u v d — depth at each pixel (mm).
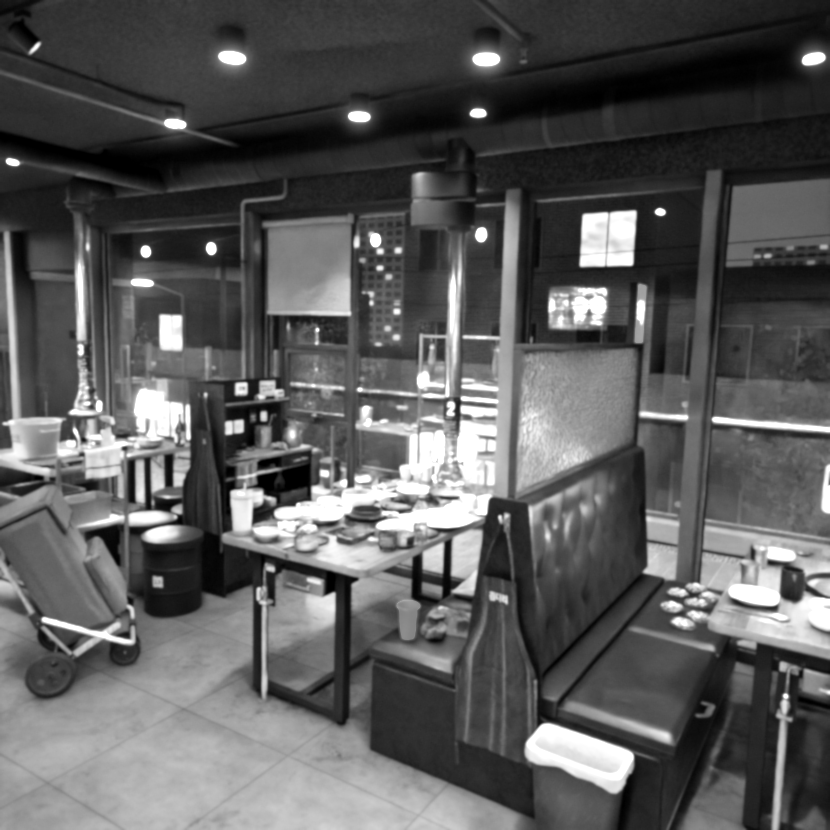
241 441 4735
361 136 3899
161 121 3956
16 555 3113
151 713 3062
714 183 3434
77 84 3533
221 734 2918
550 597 2564
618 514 3284
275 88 3486
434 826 2416
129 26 2819
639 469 3554
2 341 7936
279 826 2398
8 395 8101
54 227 6318
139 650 3486
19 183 6196
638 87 3124
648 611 3189
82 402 5077
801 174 3345
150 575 4041
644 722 2282
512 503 2398
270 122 4070
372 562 2878
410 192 4340
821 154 3193
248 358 5203
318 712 3098
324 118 3959
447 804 2528
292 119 3997
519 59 3030
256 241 5130
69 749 2799
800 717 3184
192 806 2486
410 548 3074
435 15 2630
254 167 4342
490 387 5831
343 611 2929
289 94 3569
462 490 3803
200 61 3163
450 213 3621
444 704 2622
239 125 4083
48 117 4130
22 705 3107
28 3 2629
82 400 5081
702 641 2897
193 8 2637
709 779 2719
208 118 4032
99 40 2970
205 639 3780
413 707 2699
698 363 3545
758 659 2373
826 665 2243
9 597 4290
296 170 4215
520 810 2491
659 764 2212
